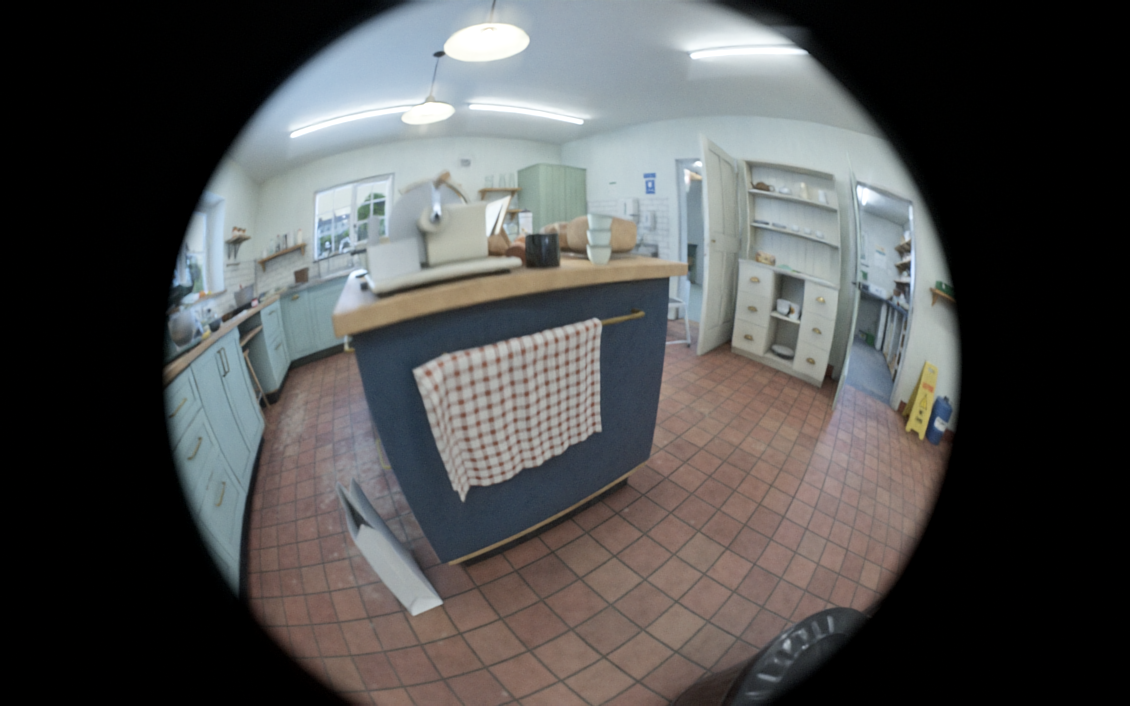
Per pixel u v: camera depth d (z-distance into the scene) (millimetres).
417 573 704
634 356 952
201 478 339
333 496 1066
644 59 1246
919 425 909
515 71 1542
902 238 1555
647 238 3566
